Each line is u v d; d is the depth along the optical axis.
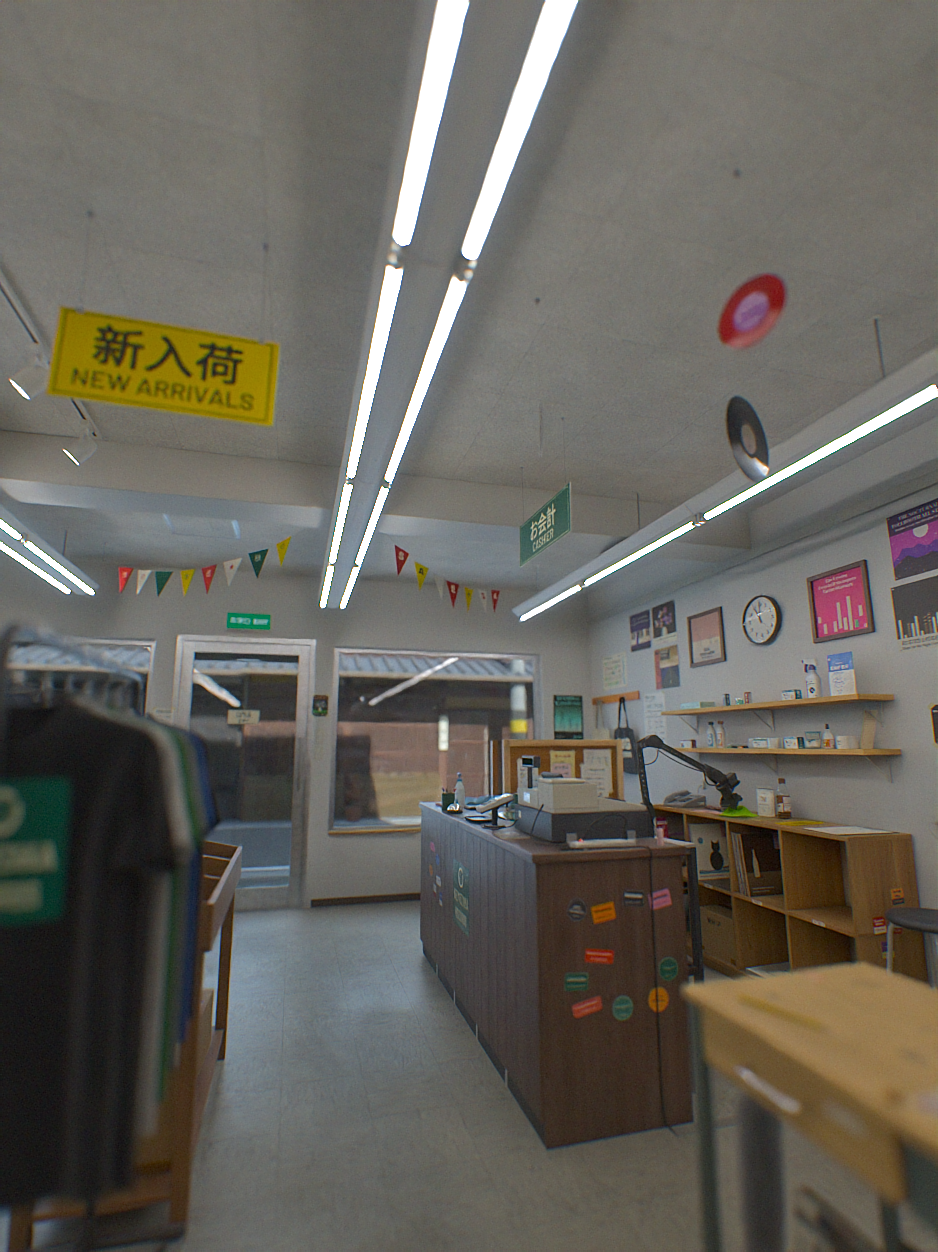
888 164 1.551
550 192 1.634
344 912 4.756
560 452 3.099
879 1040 0.979
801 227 1.744
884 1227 1.218
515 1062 2.198
